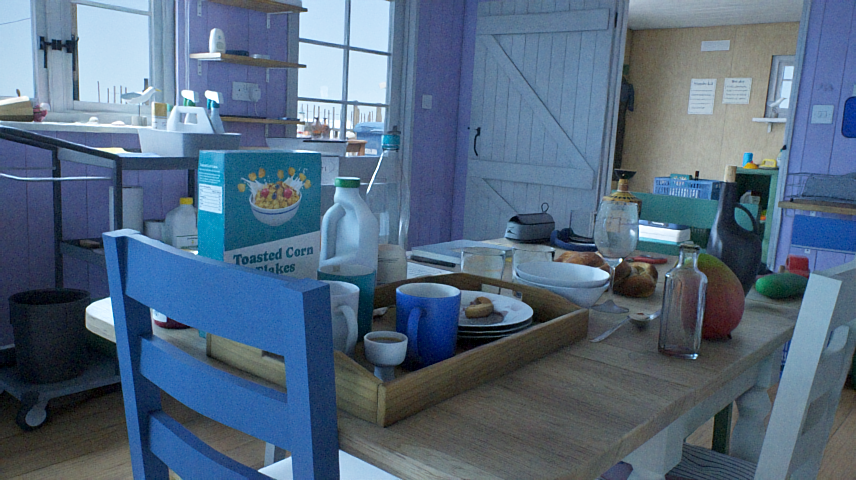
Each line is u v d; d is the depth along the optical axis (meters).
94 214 3.028
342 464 1.165
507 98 4.446
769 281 1.440
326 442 0.719
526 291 1.139
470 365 0.847
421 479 0.667
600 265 1.422
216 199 0.945
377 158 4.361
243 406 0.778
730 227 1.340
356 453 0.723
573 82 4.163
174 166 2.526
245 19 3.447
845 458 2.504
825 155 3.413
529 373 0.921
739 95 6.000
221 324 0.760
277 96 3.650
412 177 4.528
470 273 1.211
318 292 0.682
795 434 0.923
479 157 4.615
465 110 4.745
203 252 0.975
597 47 4.055
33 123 2.634
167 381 0.878
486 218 4.620
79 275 3.017
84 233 3.008
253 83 3.522
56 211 2.688
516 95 4.405
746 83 5.958
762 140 5.919
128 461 2.188
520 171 4.410
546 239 2.028
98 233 3.053
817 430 1.072
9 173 2.763
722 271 1.093
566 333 1.033
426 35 4.439
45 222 2.886
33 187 2.834
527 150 4.390
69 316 2.373
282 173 1.005
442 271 1.508
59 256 2.719
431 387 0.791
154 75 3.192
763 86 5.882
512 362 0.923
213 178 0.945
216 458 0.848
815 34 3.401
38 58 2.828
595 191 4.137
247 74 3.501
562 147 4.222
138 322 0.937
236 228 0.957
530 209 4.413
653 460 0.971
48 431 2.364
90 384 2.406
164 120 2.800
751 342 1.121
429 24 4.446
